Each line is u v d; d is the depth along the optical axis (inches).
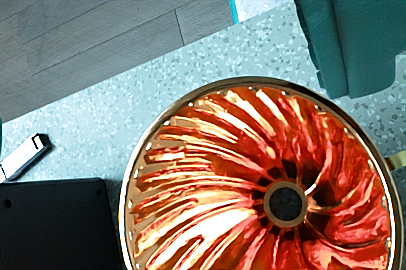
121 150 11.97
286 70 10.32
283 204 10.12
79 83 57.18
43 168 13.01
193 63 11.30
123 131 11.99
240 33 10.84
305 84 10.12
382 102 9.44
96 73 56.21
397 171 9.22
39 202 9.61
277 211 10.16
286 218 10.07
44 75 59.63
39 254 9.19
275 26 10.50
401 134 9.24
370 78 2.46
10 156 13.05
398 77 9.35
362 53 2.20
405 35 2.13
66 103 12.84
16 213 8.96
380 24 1.99
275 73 10.42
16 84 61.54
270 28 10.55
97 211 11.31
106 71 55.62
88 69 56.77
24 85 60.94
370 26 1.99
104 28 56.22
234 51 10.87
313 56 2.35
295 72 10.23
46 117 13.10
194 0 51.37
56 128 12.92
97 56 56.35
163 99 11.57
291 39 10.33
